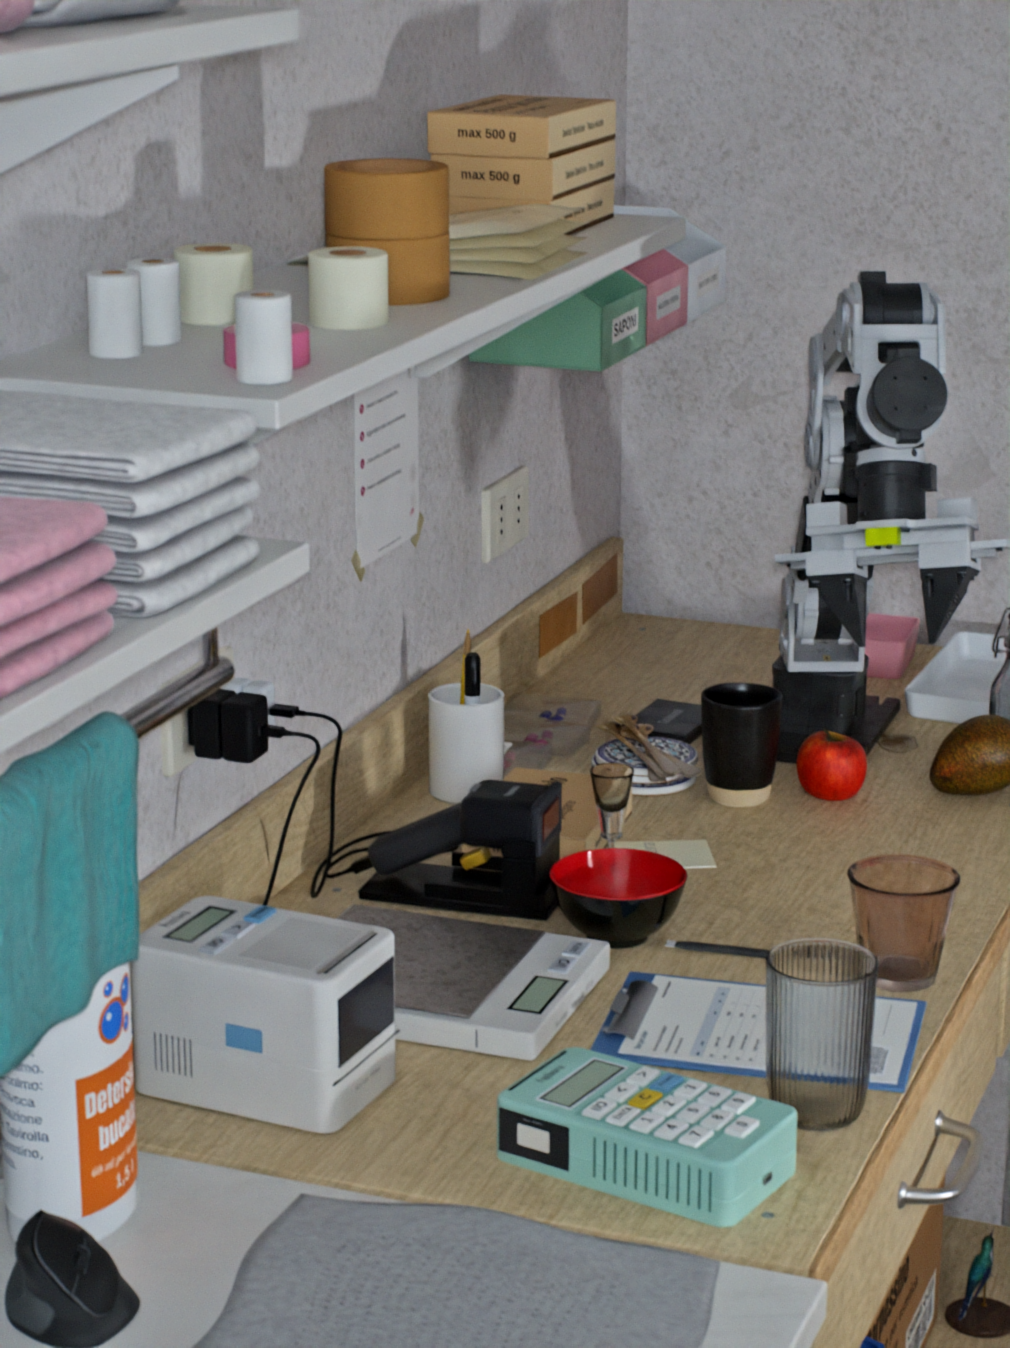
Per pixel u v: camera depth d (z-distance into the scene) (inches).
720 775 102.42
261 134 88.73
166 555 62.83
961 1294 123.05
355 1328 67.55
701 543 127.04
